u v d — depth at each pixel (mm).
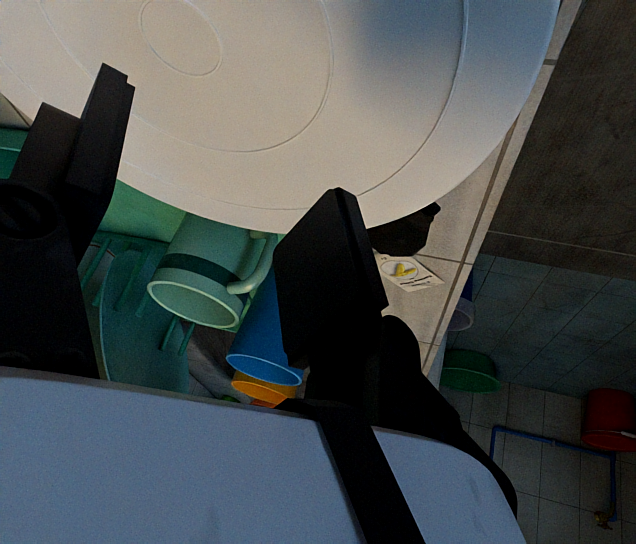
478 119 181
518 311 2010
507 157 291
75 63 216
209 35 182
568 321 1965
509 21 145
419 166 213
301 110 203
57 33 203
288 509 50
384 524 55
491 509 74
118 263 499
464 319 1770
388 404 85
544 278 1747
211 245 368
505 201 1447
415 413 89
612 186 1276
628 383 2322
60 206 65
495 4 142
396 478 64
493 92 169
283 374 487
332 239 114
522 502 2444
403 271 438
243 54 185
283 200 268
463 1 144
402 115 190
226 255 370
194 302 424
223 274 363
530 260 1672
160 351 599
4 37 214
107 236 536
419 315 521
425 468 70
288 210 274
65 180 65
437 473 71
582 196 1339
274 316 443
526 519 2404
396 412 85
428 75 171
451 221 362
